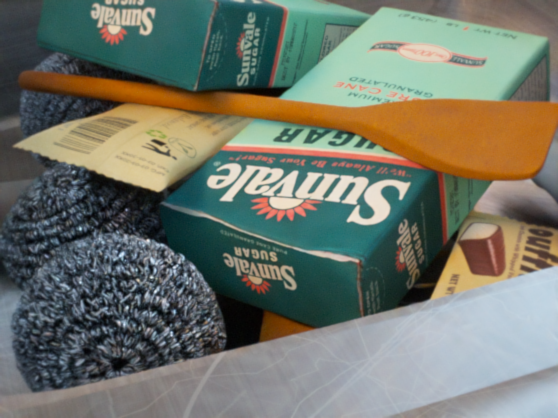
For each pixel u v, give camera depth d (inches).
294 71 18.98
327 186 15.12
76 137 15.30
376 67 17.53
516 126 15.05
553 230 16.28
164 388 4.91
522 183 19.81
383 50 18.00
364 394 4.82
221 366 5.04
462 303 5.40
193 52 16.16
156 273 13.07
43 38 17.54
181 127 16.59
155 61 16.48
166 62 16.39
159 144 15.60
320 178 15.30
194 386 4.92
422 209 14.93
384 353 5.08
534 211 18.91
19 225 15.96
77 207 15.51
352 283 13.88
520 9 23.50
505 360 4.98
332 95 17.05
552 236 15.93
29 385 13.61
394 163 15.29
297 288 14.60
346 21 20.31
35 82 18.21
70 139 15.23
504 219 17.03
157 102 17.24
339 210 14.63
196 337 13.20
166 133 16.14
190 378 4.97
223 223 14.82
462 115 15.48
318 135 16.16
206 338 13.38
